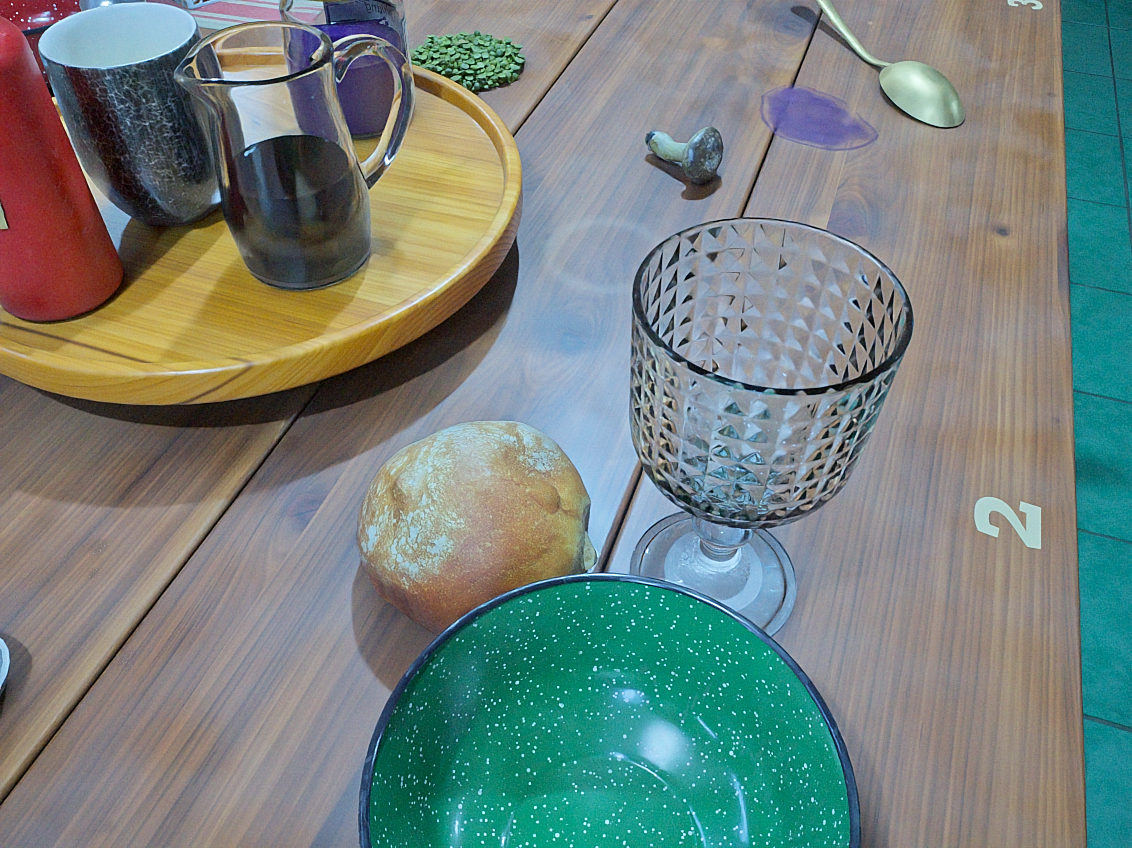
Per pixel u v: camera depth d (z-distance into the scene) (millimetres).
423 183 550
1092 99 2290
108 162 468
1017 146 665
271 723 363
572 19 805
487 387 492
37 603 399
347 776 348
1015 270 565
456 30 789
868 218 602
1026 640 390
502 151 563
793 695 312
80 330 457
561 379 497
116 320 462
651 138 639
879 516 435
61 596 401
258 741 358
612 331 524
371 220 523
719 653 333
